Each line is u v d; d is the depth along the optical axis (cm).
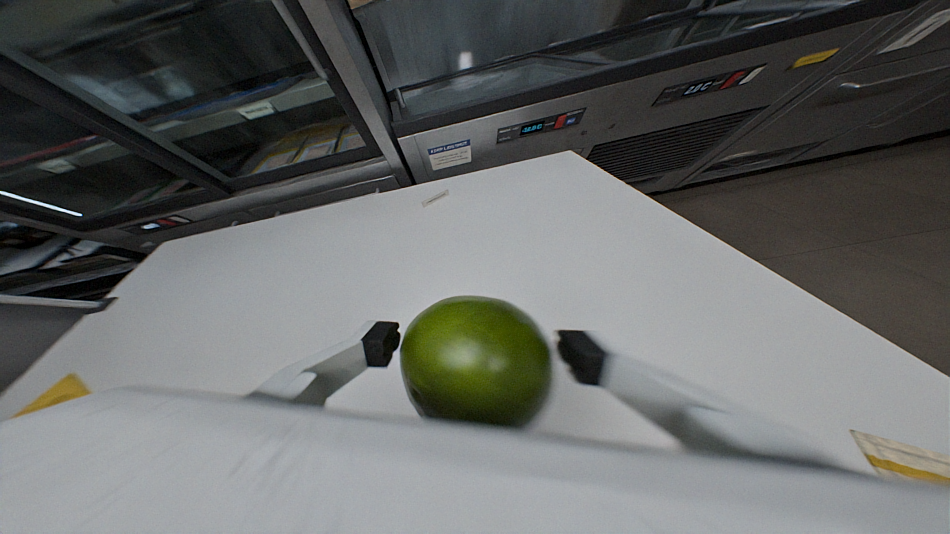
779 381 22.9
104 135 49.3
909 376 21.3
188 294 53.2
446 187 62.4
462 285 38.9
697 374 24.6
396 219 56.7
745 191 114.3
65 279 109.7
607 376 6.0
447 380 5.8
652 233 38.2
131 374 40.5
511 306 8.6
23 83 39.3
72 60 68.4
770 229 97.5
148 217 76.0
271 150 100.8
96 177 85.4
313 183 71.3
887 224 88.8
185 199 70.5
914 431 19.2
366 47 87.4
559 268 37.2
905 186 98.2
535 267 38.4
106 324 51.8
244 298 48.2
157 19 59.6
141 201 81.4
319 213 67.2
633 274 33.9
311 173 71.3
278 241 61.1
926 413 19.7
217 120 56.6
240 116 56.5
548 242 41.5
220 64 74.6
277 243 60.6
